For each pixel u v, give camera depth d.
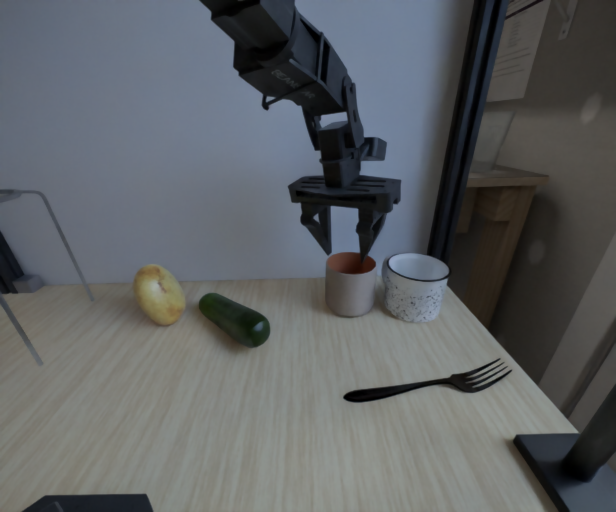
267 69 0.225
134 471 0.243
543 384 0.642
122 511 0.210
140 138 0.426
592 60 0.531
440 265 0.418
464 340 0.373
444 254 0.482
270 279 0.537
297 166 0.444
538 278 0.668
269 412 0.289
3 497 0.229
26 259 0.518
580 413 0.572
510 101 0.744
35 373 0.346
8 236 0.498
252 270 0.529
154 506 0.220
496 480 0.228
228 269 0.528
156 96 0.401
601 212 0.522
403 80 0.392
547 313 0.645
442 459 0.244
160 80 0.392
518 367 0.330
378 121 0.415
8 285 0.509
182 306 0.421
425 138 0.426
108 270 0.529
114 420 0.286
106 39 0.371
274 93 0.265
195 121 0.415
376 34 0.369
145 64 0.384
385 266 0.476
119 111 0.409
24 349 0.385
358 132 0.313
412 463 0.242
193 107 0.407
